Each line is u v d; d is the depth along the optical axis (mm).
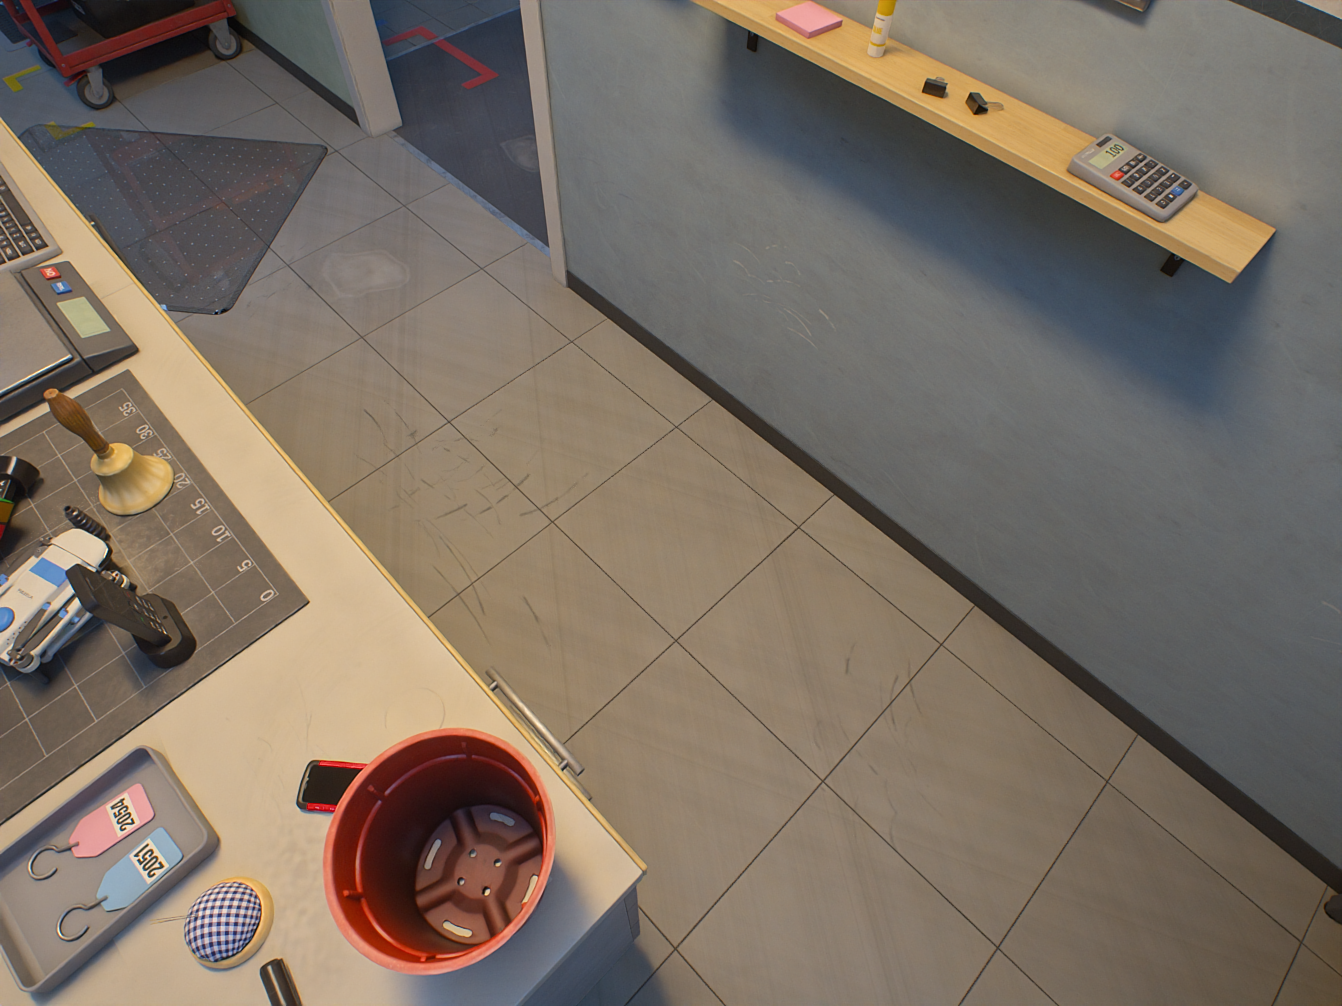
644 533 1931
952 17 1079
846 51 1136
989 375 1417
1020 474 1505
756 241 1661
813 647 1783
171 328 1000
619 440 2086
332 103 2898
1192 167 973
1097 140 998
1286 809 1504
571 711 1681
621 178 1874
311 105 2915
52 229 1101
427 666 764
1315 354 996
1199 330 1089
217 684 745
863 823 1576
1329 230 904
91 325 965
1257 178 928
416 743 568
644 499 1986
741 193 1605
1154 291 1103
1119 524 1399
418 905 641
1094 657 1658
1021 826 1582
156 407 923
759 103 1427
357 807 554
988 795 1614
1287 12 813
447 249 2484
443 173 2701
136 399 929
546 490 1990
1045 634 1733
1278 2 813
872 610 1840
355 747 718
